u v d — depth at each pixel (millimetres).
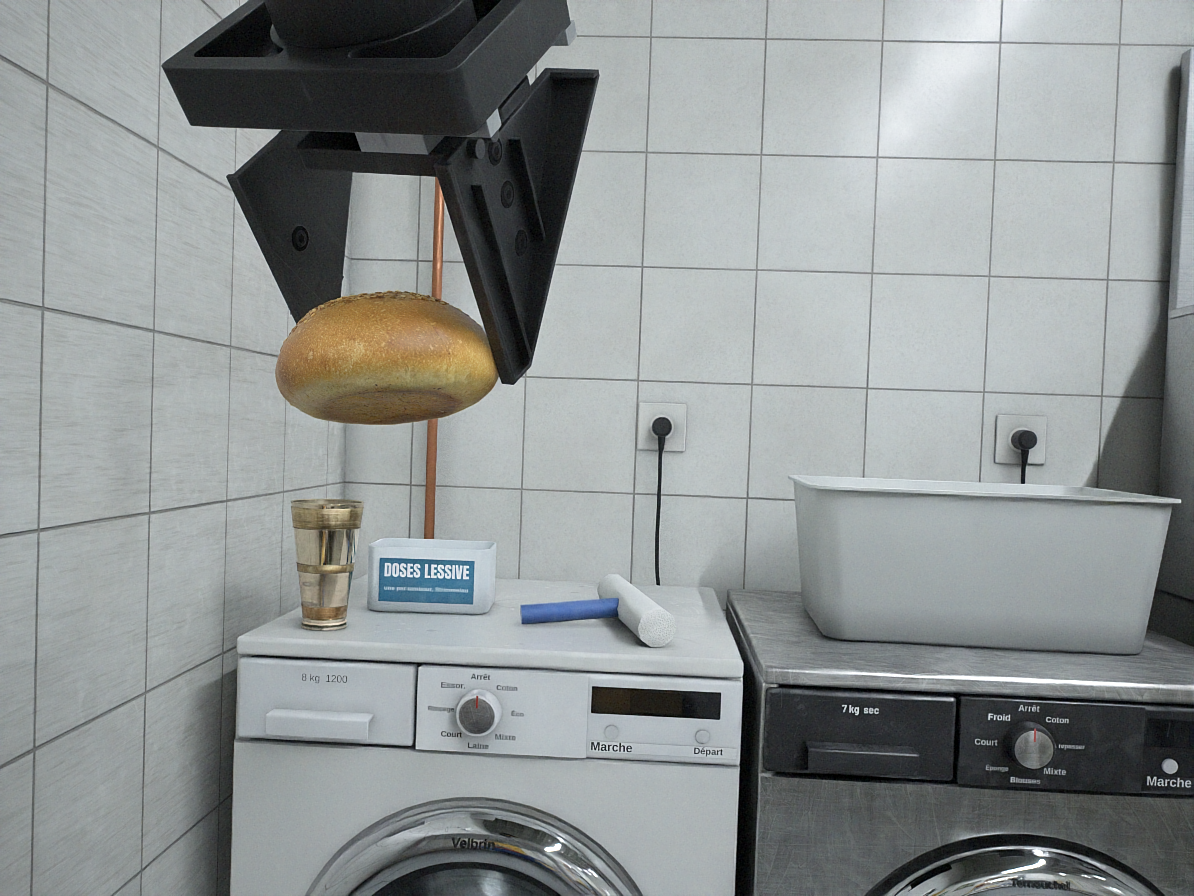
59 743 951
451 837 1134
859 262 1744
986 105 1725
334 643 1181
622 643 1226
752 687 1243
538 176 326
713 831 1165
